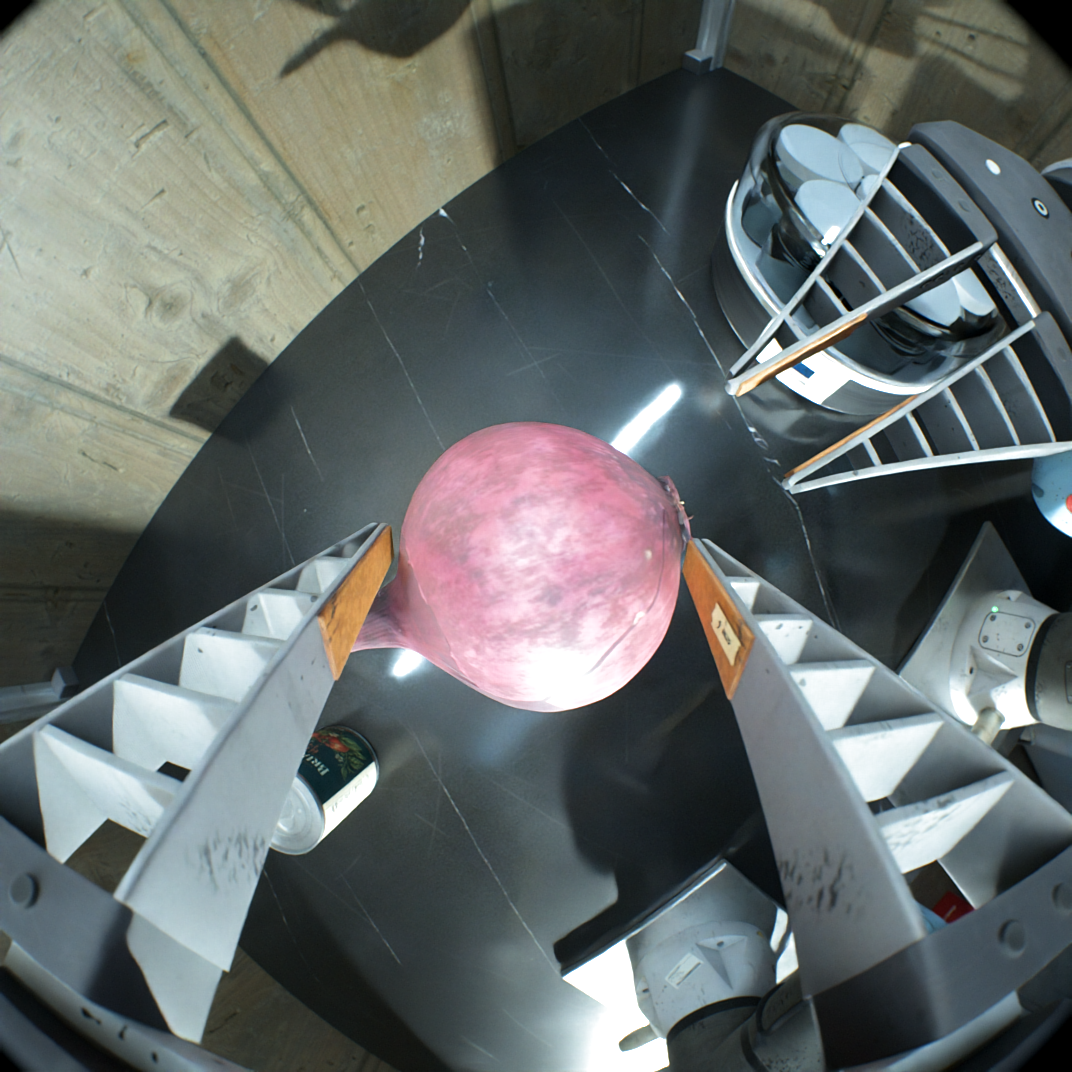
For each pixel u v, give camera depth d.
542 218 0.375
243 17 0.119
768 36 0.288
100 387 0.251
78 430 0.255
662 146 0.372
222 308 0.300
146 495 0.367
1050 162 0.140
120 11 0.062
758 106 0.367
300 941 0.339
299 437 0.379
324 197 0.289
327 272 0.357
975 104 0.168
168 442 0.350
